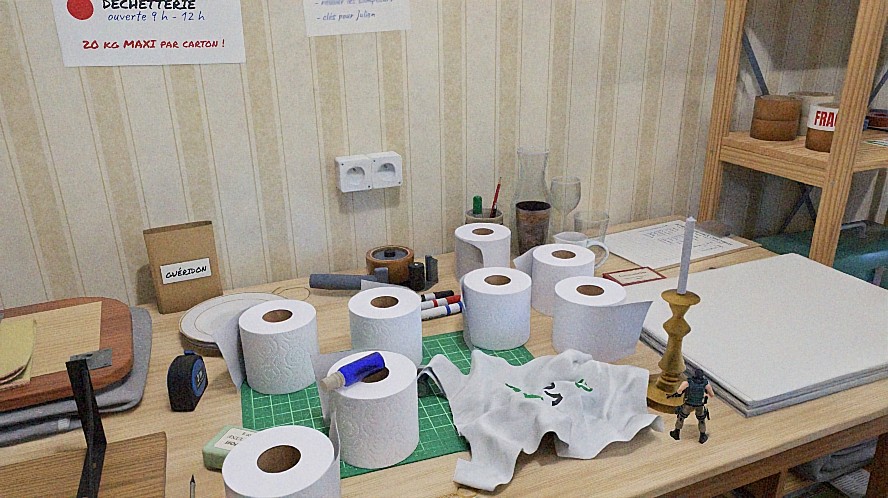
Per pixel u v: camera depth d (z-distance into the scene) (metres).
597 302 0.983
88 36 1.083
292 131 1.266
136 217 1.208
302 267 1.368
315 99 1.263
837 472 1.655
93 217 1.179
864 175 1.975
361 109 1.305
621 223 1.666
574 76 1.469
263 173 1.271
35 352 0.954
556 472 0.780
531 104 1.451
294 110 1.254
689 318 1.084
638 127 1.586
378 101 1.313
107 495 0.731
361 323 0.954
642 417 0.829
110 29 1.092
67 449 0.837
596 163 1.573
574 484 0.760
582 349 1.004
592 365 0.900
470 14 1.327
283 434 0.694
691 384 0.799
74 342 0.980
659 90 1.574
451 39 1.329
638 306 0.988
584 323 0.987
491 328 1.033
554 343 1.049
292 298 1.255
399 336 0.957
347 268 1.409
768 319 1.075
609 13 1.451
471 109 1.398
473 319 1.046
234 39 1.171
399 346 0.963
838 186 1.326
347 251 1.396
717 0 1.552
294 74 1.232
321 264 1.382
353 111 1.300
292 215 1.322
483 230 1.319
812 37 1.708
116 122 1.143
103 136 1.142
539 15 1.387
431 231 1.459
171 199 1.221
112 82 1.120
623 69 1.514
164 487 0.757
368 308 0.971
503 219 1.523
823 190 1.359
